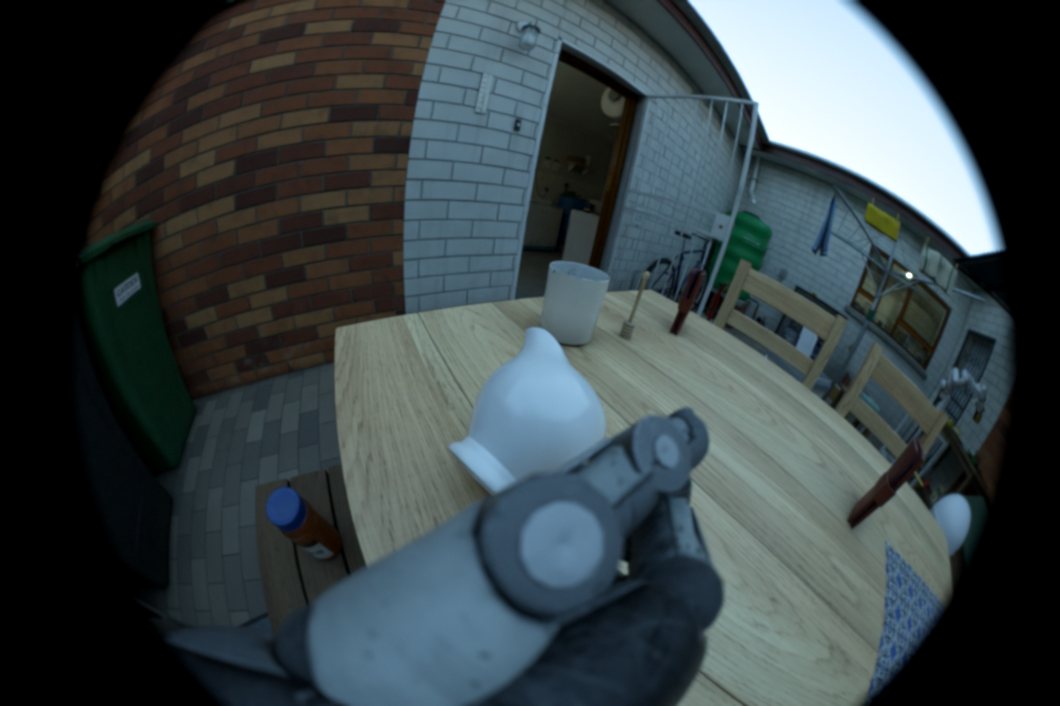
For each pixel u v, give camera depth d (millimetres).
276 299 870
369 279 1160
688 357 402
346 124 661
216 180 367
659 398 296
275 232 722
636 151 1598
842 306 2055
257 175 518
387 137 818
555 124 3536
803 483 196
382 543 121
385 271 1193
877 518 123
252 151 434
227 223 517
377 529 127
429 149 965
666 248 2555
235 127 295
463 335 338
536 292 2614
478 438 143
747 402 321
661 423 56
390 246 1140
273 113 395
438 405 231
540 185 4156
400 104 743
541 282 2917
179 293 427
